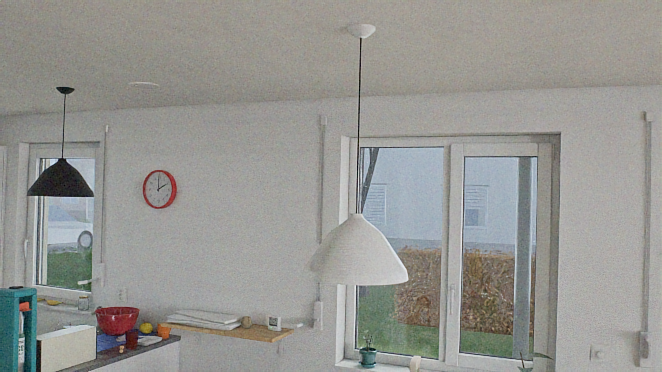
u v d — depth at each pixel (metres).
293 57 2.377
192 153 3.708
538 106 2.889
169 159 3.779
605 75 2.527
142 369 3.372
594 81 2.661
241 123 3.570
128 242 3.894
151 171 3.835
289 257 3.410
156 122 3.832
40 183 3.045
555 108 2.856
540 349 2.953
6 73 2.801
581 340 2.773
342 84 2.925
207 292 3.629
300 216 3.391
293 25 1.927
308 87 3.029
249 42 2.157
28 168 4.437
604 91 2.769
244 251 3.532
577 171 2.807
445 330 3.170
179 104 3.710
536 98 2.894
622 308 2.706
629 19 1.742
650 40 1.956
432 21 1.842
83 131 4.092
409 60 2.376
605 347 2.722
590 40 1.989
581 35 1.934
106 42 2.189
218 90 3.177
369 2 1.679
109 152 3.988
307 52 2.289
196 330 3.328
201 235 3.661
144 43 2.197
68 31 2.041
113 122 3.982
